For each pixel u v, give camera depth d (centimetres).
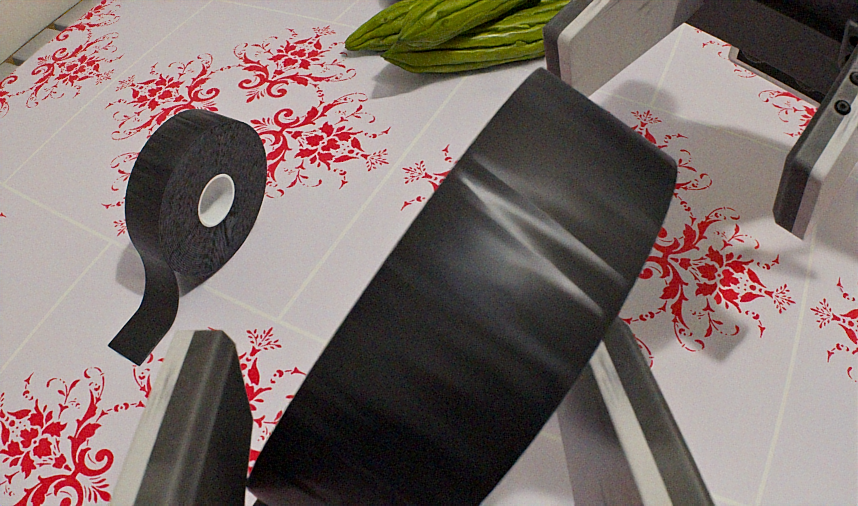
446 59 47.1
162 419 8.5
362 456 8.3
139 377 34.4
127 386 34.1
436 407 8.0
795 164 11.9
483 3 44.6
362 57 51.4
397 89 48.6
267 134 46.2
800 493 28.4
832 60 16.3
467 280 8.0
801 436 30.3
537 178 8.6
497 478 8.0
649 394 8.8
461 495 8.1
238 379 10.4
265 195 42.5
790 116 45.6
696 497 7.1
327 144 45.2
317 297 37.4
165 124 34.2
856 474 28.5
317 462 8.6
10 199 43.8
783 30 17.0
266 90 49.4
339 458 8.4
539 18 47.9
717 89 47.7
